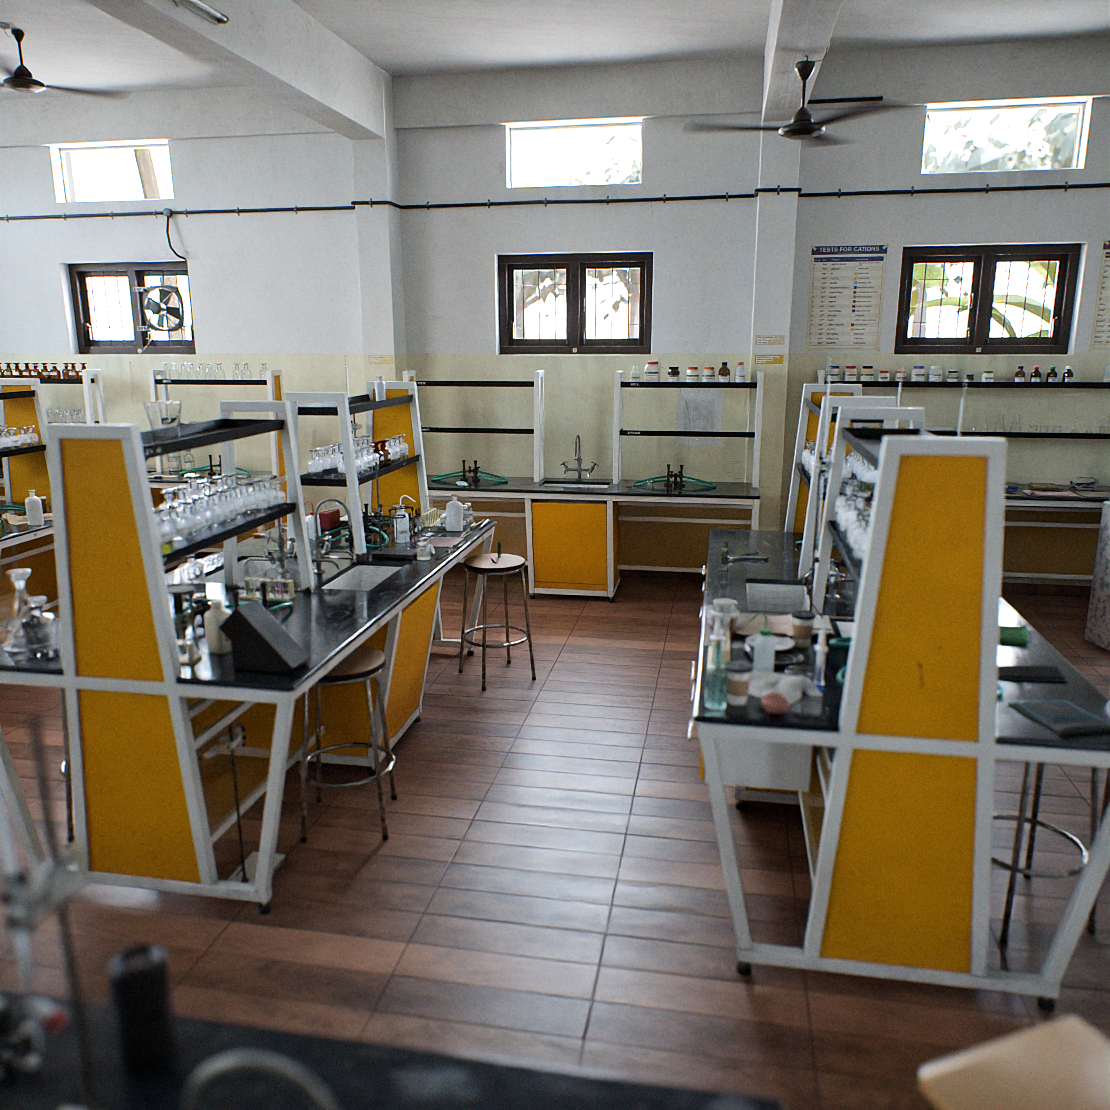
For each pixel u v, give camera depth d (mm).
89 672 2886
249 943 2836
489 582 6953
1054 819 3539
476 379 6937
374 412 5133
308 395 4150
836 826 2525
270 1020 2517
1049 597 6501
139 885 3040
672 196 6378
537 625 5922
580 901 3039
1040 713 2507
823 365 6458
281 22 4891
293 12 5018
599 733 4316
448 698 4740
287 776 3908
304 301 7040
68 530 2778
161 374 6975
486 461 7074
